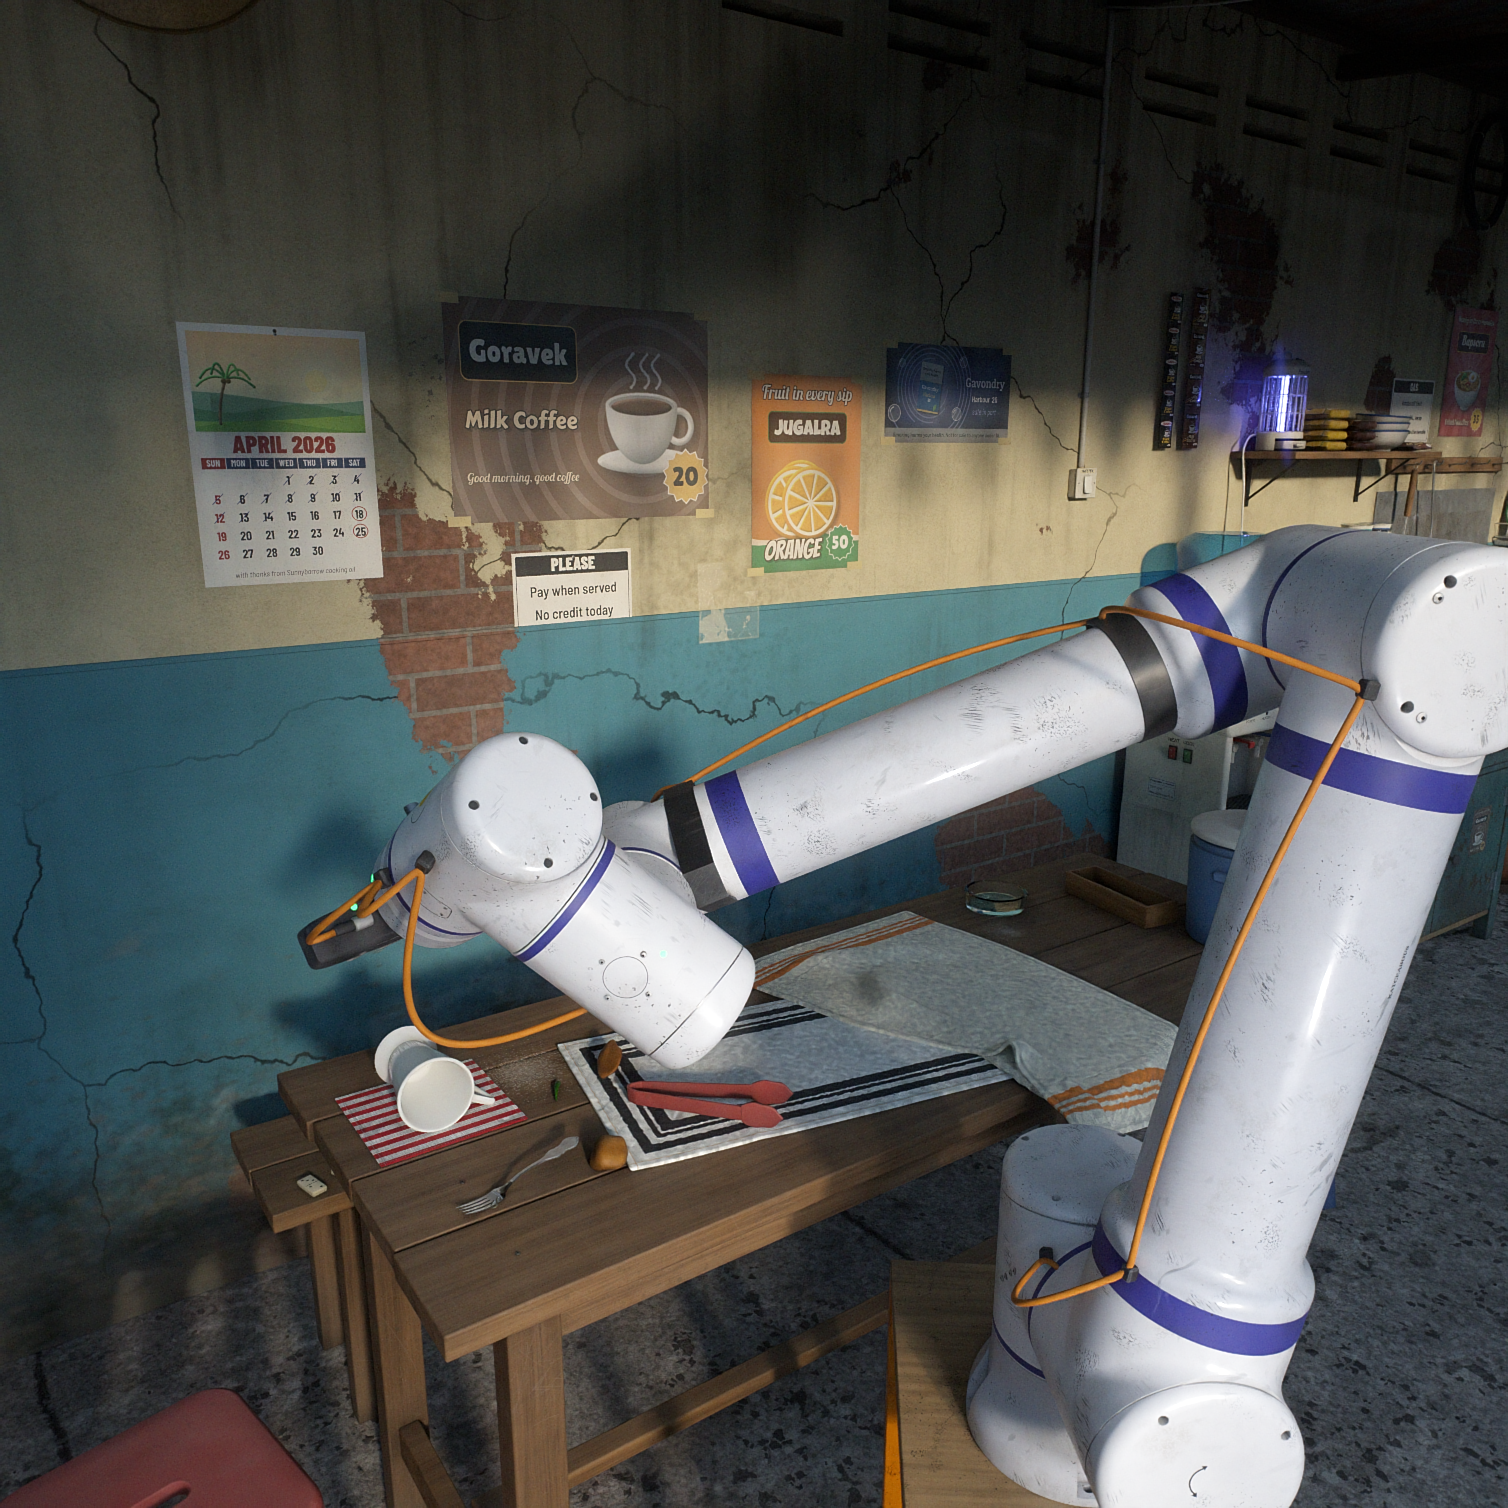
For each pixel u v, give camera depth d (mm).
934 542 2928
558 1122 1473
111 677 1963
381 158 2036
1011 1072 1573
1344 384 3767
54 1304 2116
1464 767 775
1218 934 867
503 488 2277
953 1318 1315
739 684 2680
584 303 2294
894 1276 1382
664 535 2498
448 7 2047
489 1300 1165
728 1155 1405
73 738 1949
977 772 918
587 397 2335
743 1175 1366
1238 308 3398
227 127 1898
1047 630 971
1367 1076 843
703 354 2460
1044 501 3115
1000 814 3263
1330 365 3704
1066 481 3146
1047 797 3360
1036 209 2893
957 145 2719
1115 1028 1705
